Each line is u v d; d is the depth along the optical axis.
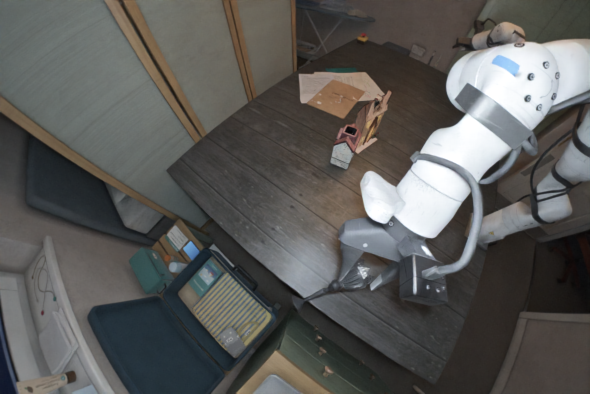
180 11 0.454
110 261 0.709
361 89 0.928
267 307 0.734
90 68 0.338
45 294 0.336
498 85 0.092
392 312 0.487
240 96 0.995
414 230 0.180
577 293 1.053
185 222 1.125
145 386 0.362
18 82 0.202
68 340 0.285
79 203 0.677
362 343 1.108
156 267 0.808
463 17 1.078
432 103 0.908
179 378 0.470
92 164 0.488
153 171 0.743
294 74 0.990
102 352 0.353
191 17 0.501
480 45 0.501
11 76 0.181
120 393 0.296
